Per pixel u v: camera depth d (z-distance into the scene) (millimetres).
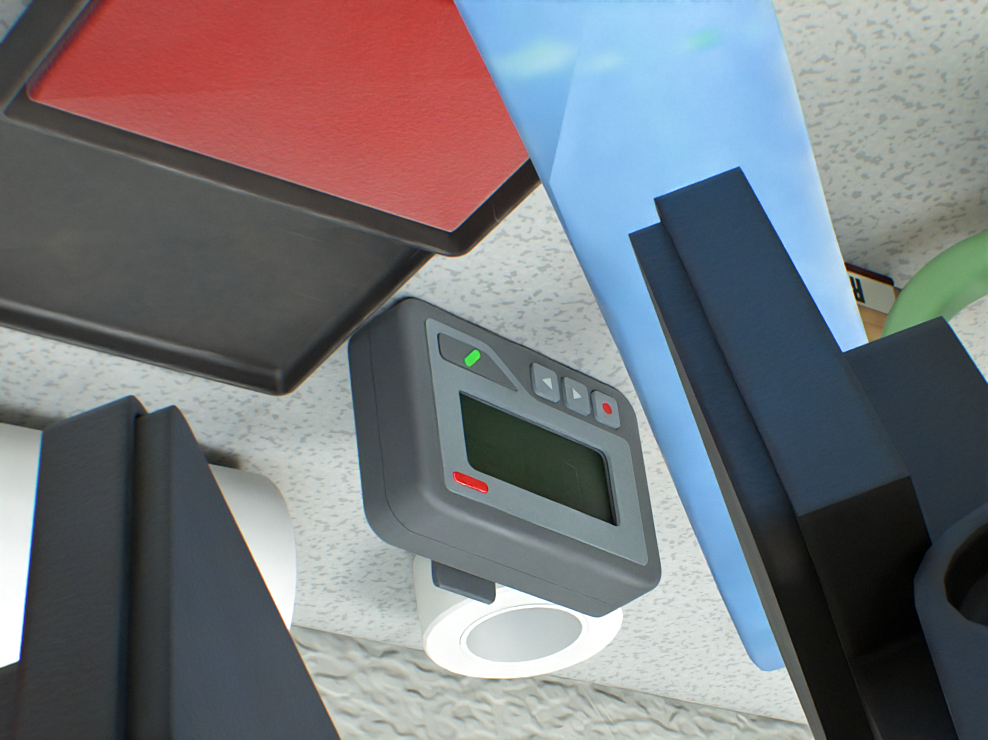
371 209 536
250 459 635
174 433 137
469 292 587
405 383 569
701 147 174
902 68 540
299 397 614
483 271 581
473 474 570
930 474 121
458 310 593
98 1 466
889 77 542
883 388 129
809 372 116
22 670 116
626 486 615
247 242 552
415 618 724
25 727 112
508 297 591
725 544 215
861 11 522
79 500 129
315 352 588
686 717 808
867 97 547
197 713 117
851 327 194
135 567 124
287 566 605
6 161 516
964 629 100
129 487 130
